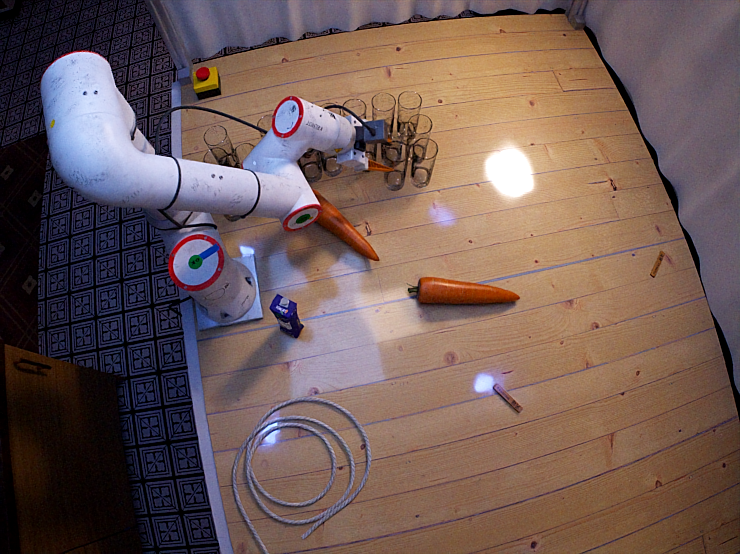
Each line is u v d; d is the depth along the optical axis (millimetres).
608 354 1084
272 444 1026
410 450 1024
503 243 1166
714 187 1021
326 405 1052
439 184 1212
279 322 1012
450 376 1072
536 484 998
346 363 1080
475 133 1259
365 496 994
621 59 1286
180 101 1300
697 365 1072
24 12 2712
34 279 2095
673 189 1285
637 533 954
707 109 981
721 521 950
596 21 1355
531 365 1078
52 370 1407
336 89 1301
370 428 1038
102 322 2035
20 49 2592
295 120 824
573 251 1161
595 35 1459
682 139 1108
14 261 2124
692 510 963
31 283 2089
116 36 2573
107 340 2011
